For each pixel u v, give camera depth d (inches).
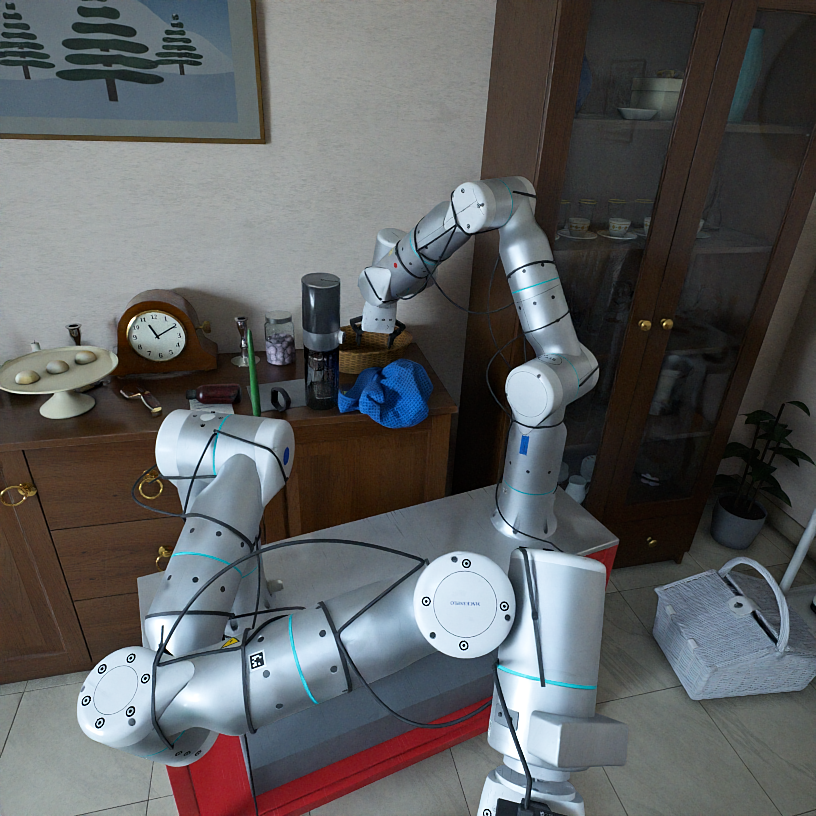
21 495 57.61
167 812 58.42
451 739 57.72
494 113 65.76
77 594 64.71
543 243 47.83
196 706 25.02
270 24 59.67
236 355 73.68
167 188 64.51
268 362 72.22
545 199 58.27
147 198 64.51
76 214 63.63
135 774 61.49
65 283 66.63
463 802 60.33
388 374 64.37
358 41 62.18
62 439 55.41
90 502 59.75
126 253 66.65
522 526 53.20
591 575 22.50
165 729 25.27
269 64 61.28
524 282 48.14
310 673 25.23
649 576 89.93
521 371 47.00
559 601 22.03
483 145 69.61
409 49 63.66
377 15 61.48
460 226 47.56
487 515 56.34
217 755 54.95
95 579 64.34
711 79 56.50
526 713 21.24
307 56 61.74
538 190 57.67
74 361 60.47
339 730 53.42
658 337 69.62
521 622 22.41
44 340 69.02
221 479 34.96
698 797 61.70
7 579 61.78
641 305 66.91
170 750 27.02
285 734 52.89
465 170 71.18
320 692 25.54
